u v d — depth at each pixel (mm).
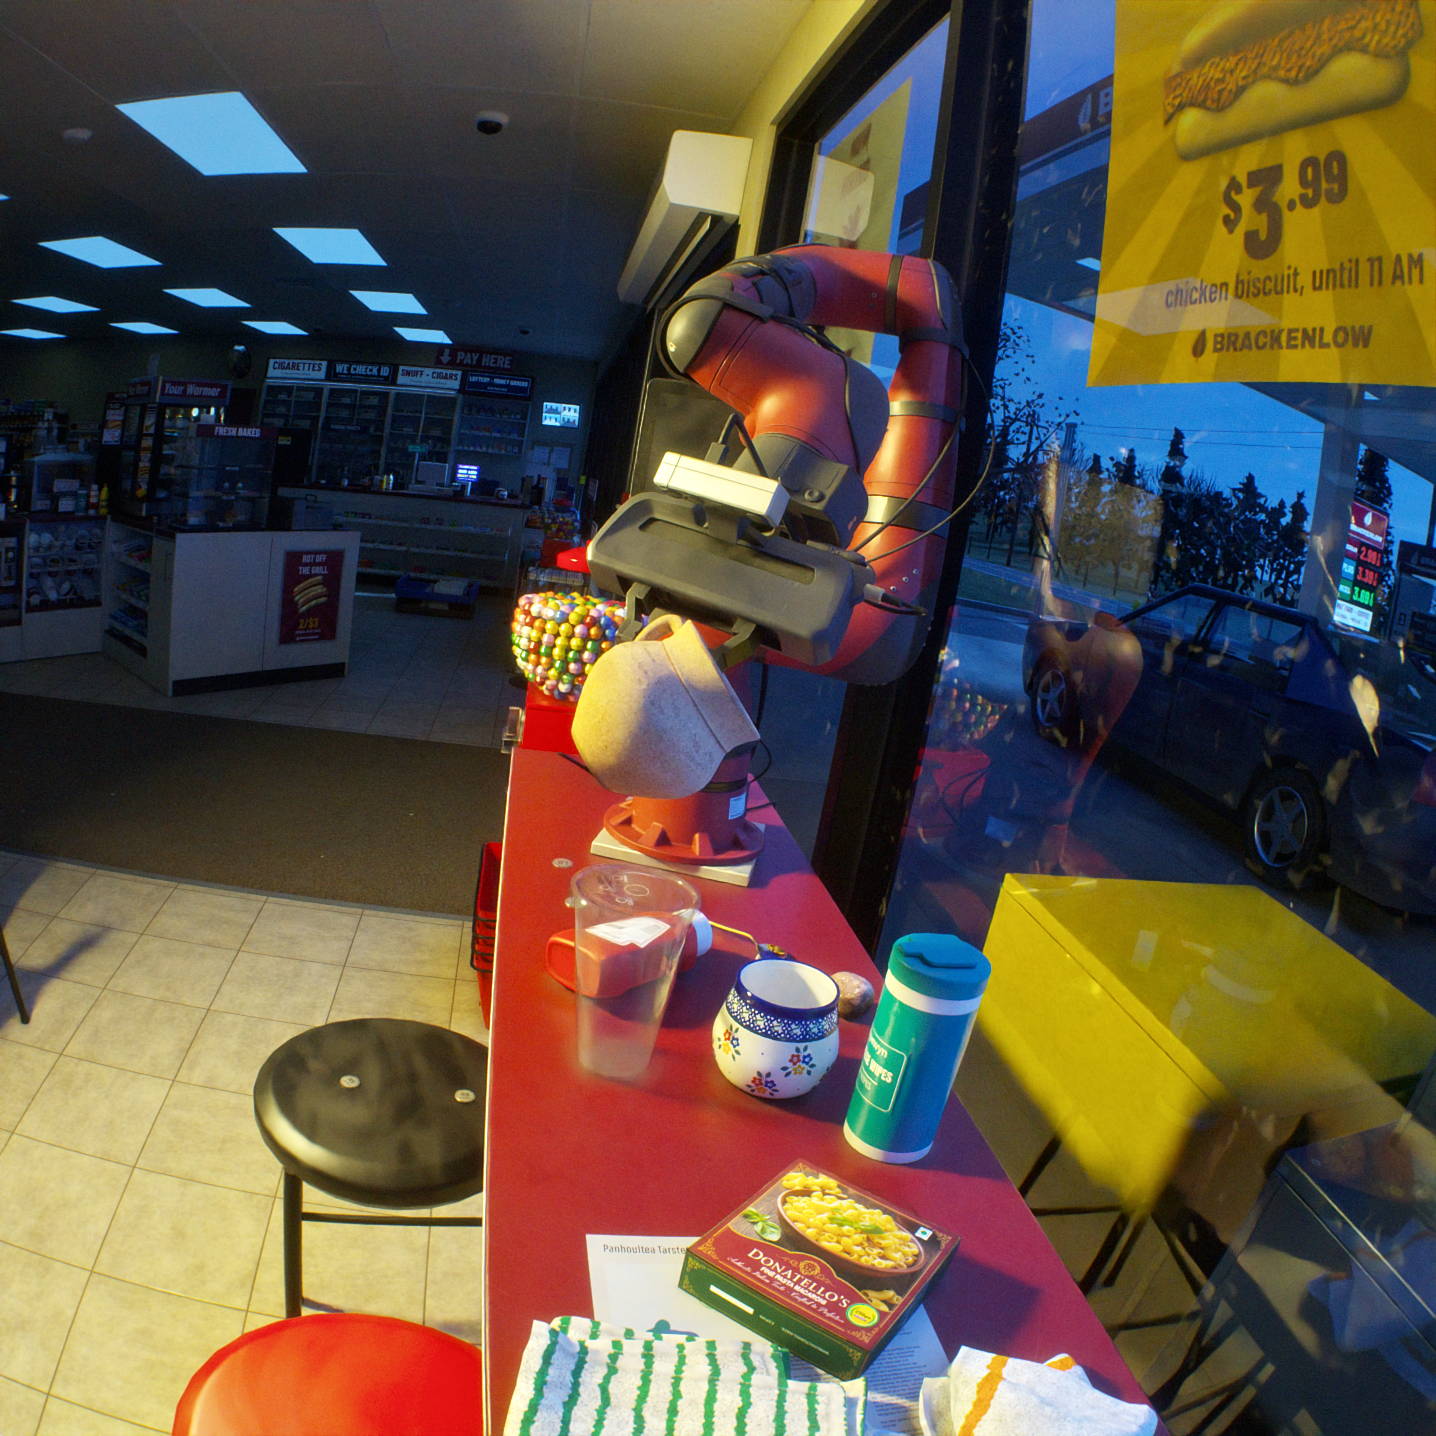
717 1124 705
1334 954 986
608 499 6805
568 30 2078
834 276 1005
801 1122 722
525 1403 389
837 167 1747
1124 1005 844
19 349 9359
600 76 2426
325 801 3549
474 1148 982
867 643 1037
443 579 8097
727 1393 424
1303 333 525
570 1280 519
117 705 4156
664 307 4080
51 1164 1414
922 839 4334
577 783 1428
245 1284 1334
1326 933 3851
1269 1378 515
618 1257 546
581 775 1467
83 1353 1030
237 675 4790
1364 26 377
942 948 669
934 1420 417
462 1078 1102
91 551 5040
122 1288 1207
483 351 8607
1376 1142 593
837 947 1041
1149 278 715
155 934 2361
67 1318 1083
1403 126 378
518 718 1763
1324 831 4089
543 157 3328
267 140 2979
